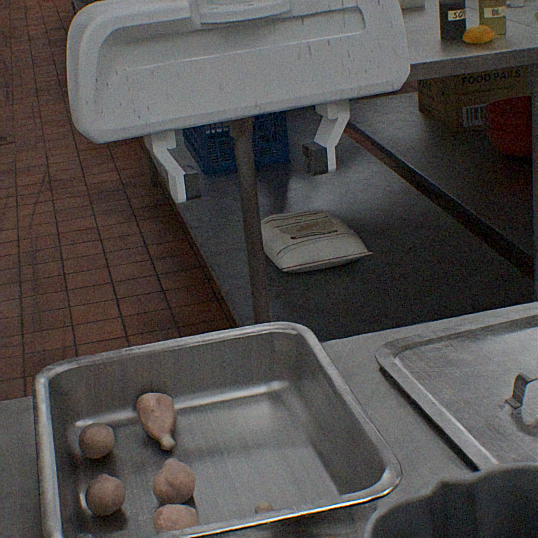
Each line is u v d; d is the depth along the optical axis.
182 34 0.603
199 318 3.461
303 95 0.634
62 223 4.498
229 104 0.622
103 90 0.594
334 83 0.638
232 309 2.909
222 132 4.512
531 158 3.816
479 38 2.529
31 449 1.007
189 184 0.639
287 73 0.627
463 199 3.521
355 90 0.645
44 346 3.376
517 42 2.518
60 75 7.602
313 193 3.733
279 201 3.688
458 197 3.545
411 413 1.001
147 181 4.943
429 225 3.327
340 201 3.624
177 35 0.602
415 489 0.886
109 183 4.975
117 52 0.591
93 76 0.587
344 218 3.463
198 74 0.610
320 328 2.716
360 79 0.643
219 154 4.055
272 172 4.013
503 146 3.824
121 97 0.600
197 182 0.641
